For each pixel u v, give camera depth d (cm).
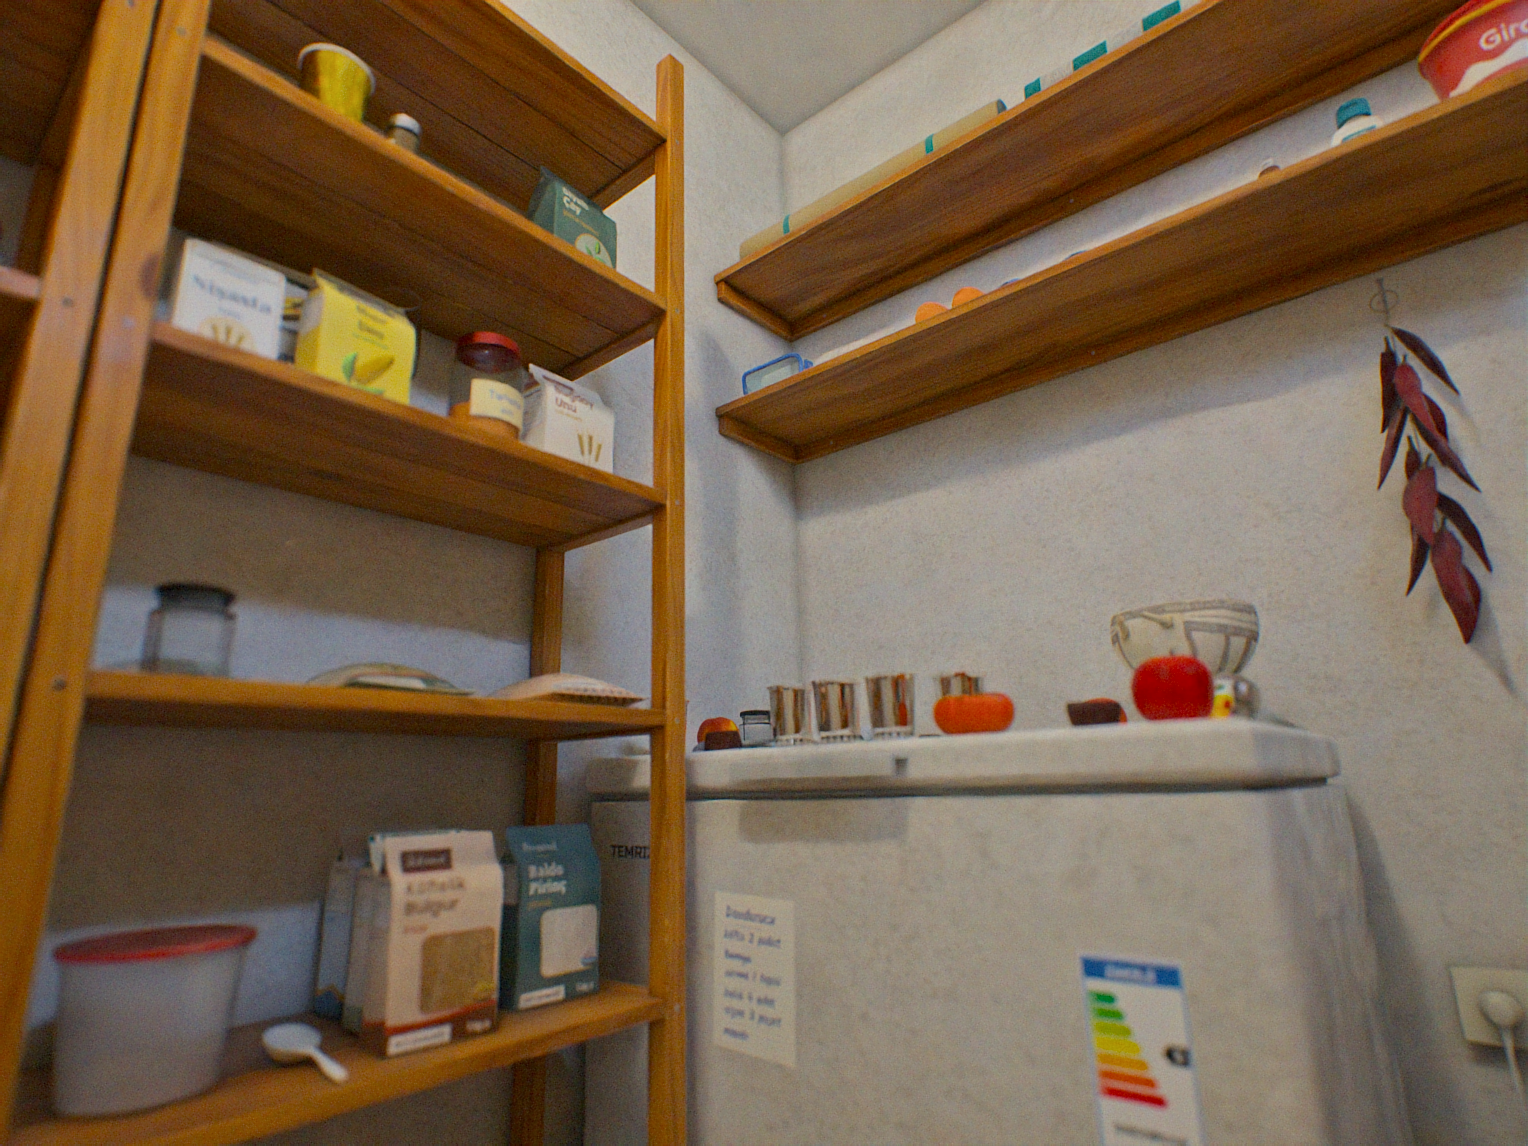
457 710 85.0
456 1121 107.9
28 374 63.2
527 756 124.8
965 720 91.8
